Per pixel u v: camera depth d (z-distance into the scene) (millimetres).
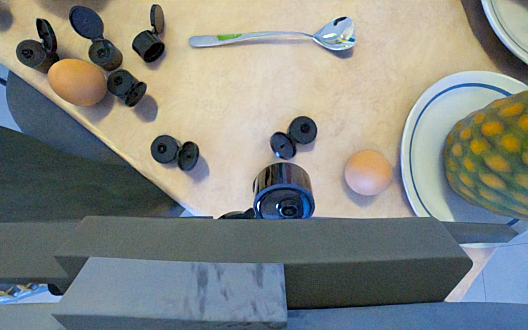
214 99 252
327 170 257
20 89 440
